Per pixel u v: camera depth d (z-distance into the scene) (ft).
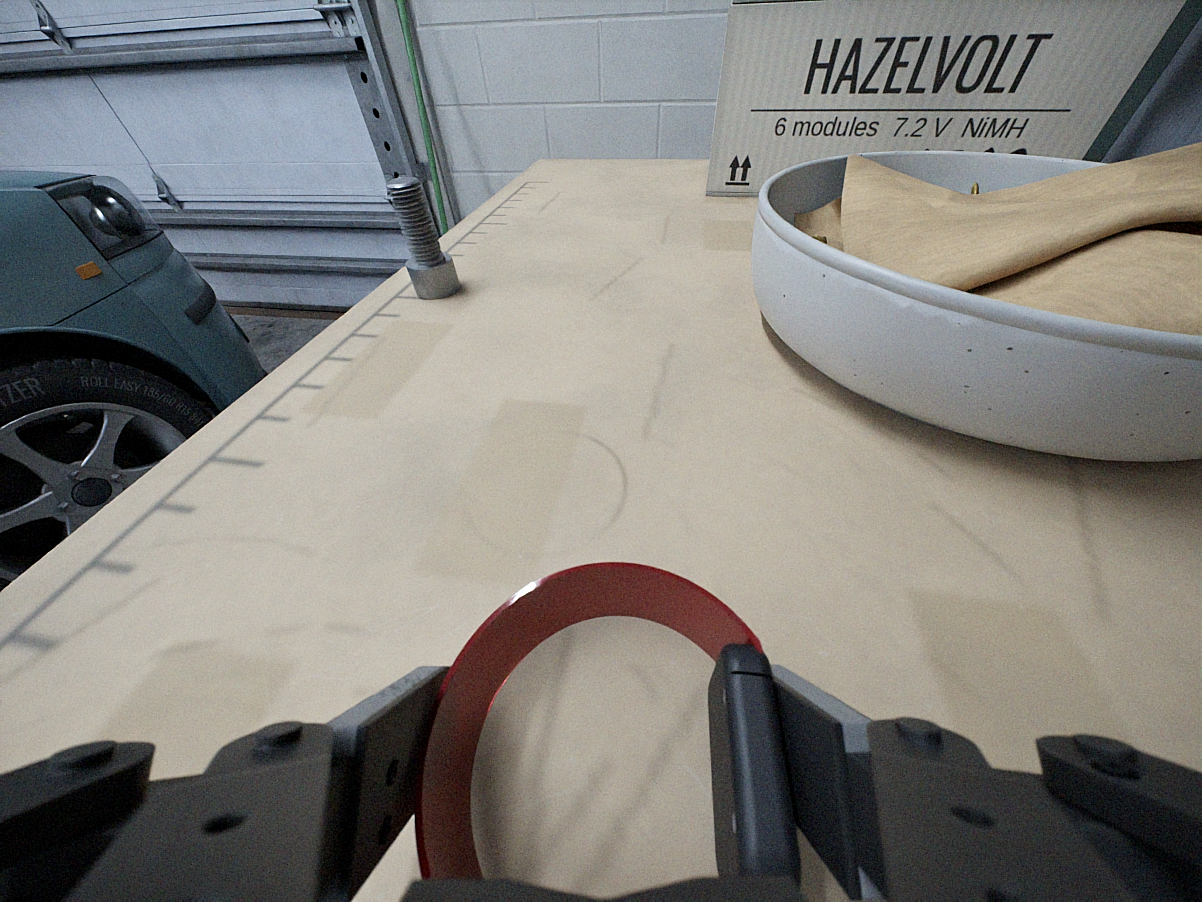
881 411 0.593
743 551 0.442
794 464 0.527
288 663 0.375
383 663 0.373
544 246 1.094
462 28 4.302
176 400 3.349
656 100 4.466
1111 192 0.655
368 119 4.861
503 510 0.490
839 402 0.610
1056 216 0.523
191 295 3.570
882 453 0.535
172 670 0.373
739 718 0.243
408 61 4.521
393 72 4.614
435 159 5.184
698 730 0.330
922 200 0.718
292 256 6.342
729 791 0.235
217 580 0.436
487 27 4.264
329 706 0.350
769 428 0.575
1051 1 0.946
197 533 0.479
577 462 0.541
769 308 0.647
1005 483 0.495
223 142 5.356
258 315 7.015
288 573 0.439
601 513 0.482
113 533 0.483
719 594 0.409
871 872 0.175
